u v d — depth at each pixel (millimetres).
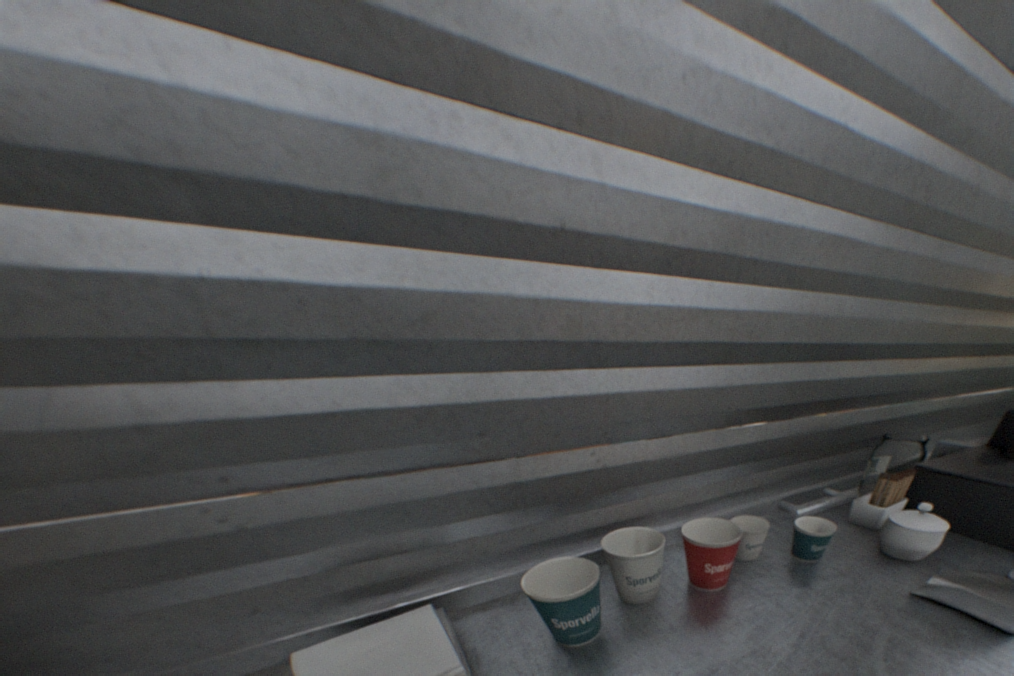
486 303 299
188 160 202
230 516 284
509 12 231
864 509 600
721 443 519
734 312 423
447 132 245
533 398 358
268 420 269
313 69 209
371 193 242
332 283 249
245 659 329
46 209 191
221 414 256
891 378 666
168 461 254
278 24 196
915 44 380
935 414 823
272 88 204
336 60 211
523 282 306
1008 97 481
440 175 253
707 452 513
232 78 197
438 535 378
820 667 344
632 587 410
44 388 216
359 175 235
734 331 437
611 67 268
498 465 373
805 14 318
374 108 226
